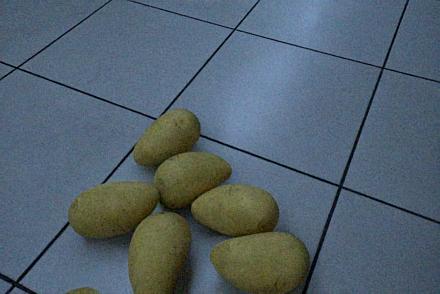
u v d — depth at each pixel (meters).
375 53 0.762
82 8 0.874
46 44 0.780
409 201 0.534
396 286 0.456
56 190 0.545
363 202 0.532
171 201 0.489
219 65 0.738
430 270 0.469
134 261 0.416
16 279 0.461
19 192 0.543
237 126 0.629
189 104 0.664
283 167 0.573
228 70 0.728
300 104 0.665
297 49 0.772
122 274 0.464
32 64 0.737
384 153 0.591
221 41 0.791
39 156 0.586
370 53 0.762
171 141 0.537
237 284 0.422
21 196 0.539
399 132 0.620
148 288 0.405
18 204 0.530
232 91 0.687
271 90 0.689
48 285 0.456
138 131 0.621
